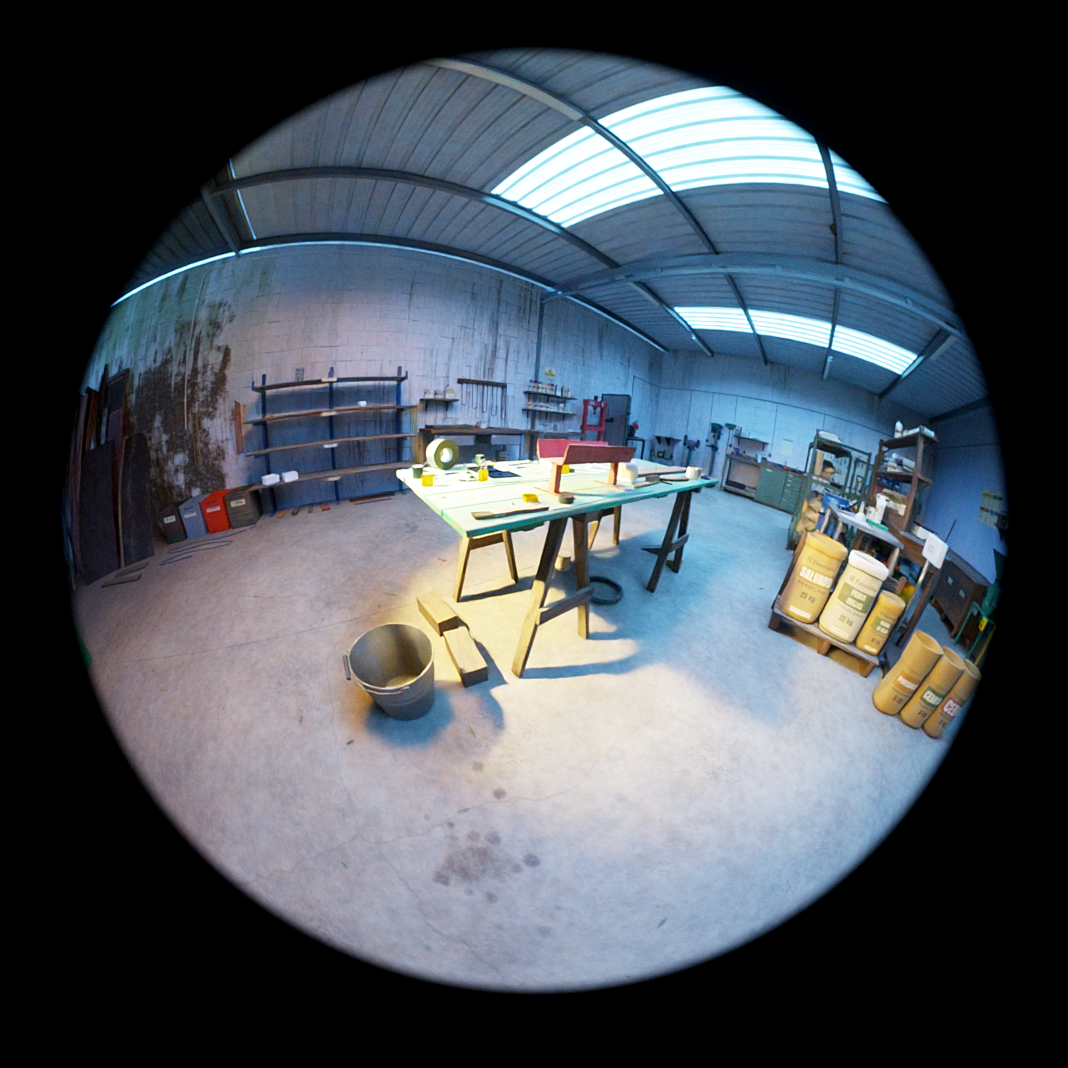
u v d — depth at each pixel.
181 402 1.169
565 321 4.262
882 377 1.688
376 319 2.540
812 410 3.730
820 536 1.111
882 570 0.669
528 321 3.849
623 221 1.680
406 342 2.915
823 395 3.413
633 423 6.474
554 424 4.838
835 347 2.092
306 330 2.041
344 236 1.594
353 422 2.891
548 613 0.983
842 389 2.974
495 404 4.081
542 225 1.877
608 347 5.121
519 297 3.575
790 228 0.710
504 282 3.318
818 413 3.638
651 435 7.208
